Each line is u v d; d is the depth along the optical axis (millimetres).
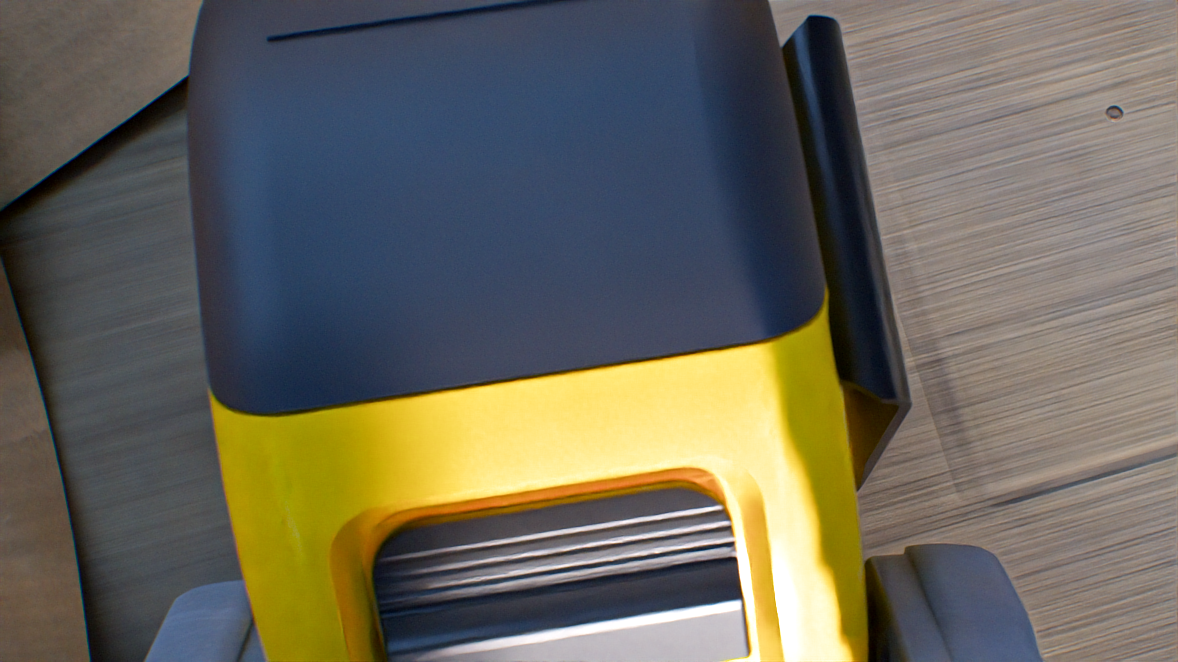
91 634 203
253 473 136
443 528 139
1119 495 209
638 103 140
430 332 136
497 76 141
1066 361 212
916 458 210
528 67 141
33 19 216
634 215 138
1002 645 153
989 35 221
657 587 141
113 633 203
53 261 212
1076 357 213
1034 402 211
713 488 142
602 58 142
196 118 143
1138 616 206
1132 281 215
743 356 137
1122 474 210
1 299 207
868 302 158
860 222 160
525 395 136
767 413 137
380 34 143
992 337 213
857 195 161
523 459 136
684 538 141
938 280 214
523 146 139
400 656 140
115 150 215
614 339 136
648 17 143
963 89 219
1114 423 211
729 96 141
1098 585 207
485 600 141
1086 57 221
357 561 140
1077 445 210
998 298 214
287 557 136
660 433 137
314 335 135
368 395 135
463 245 137
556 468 136
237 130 140
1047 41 221
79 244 212
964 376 212
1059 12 222
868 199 162
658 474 141
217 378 137
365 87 141
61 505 204
